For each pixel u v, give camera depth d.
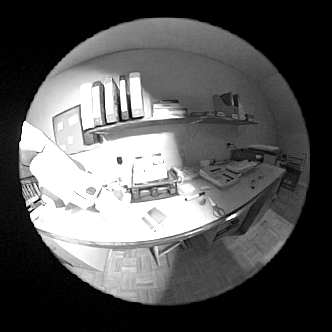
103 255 0.481
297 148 0.744
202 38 0.347
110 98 0.366
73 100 0.494
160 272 0.428
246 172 0.516
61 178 0.113
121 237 0.239
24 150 0.076
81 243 0.183
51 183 0.097
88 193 0.141
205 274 0.357
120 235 0.247
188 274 0.387
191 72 0.629
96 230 0.252
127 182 0.695
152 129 0.730
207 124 0.806
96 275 0.308
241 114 0.588
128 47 0.421
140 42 0.392
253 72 0.597
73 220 0.272
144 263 0.508
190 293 0.236
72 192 0.126
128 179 0.752
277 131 1.148
